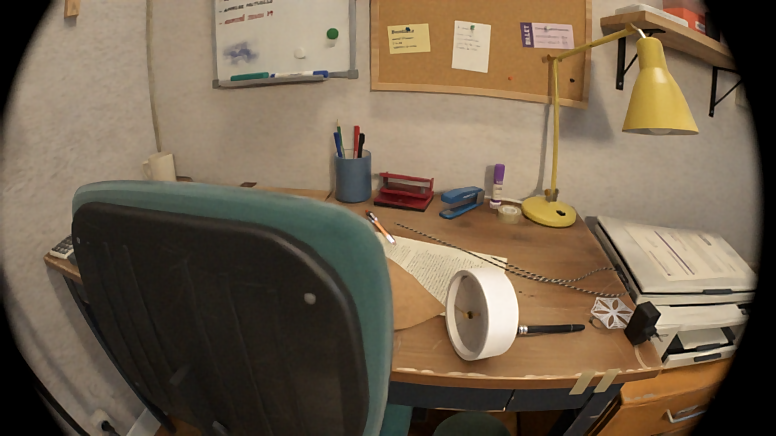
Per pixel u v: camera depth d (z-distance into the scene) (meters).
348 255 0.222
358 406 0.252
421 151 0.770
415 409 0.627
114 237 0.253
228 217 0.232
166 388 0.324
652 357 0.302
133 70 0.740
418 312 0.426
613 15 0.483
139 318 0.284
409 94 0.721
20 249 0.430
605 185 0.704
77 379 0.552
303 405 0.266
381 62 0.690
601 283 0.457
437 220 0.666
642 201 0.694
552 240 0.586
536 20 0.581
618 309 0.394
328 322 0.225
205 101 0.818
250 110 0.806
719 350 0.354
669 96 0.307
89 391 0.584
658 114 0.316
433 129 0.743
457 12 0.612
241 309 0.240
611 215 0.730
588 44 0.469
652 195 0.680
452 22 0.624
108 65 0.642
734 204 0.604
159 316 0.271
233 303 0.238
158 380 0.319
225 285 0.232
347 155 0.768
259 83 0.718
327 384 0.249
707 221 0.655
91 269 0.283
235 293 0.235
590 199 0.728
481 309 0.333
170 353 0.289
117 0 0.593
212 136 0.858
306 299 0.221
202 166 0.905
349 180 0.716
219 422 0.319
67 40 0.479
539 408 0.382
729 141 0.546
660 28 0.381
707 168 0.601
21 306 0.416
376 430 0.290
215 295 0.241
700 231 0.568
